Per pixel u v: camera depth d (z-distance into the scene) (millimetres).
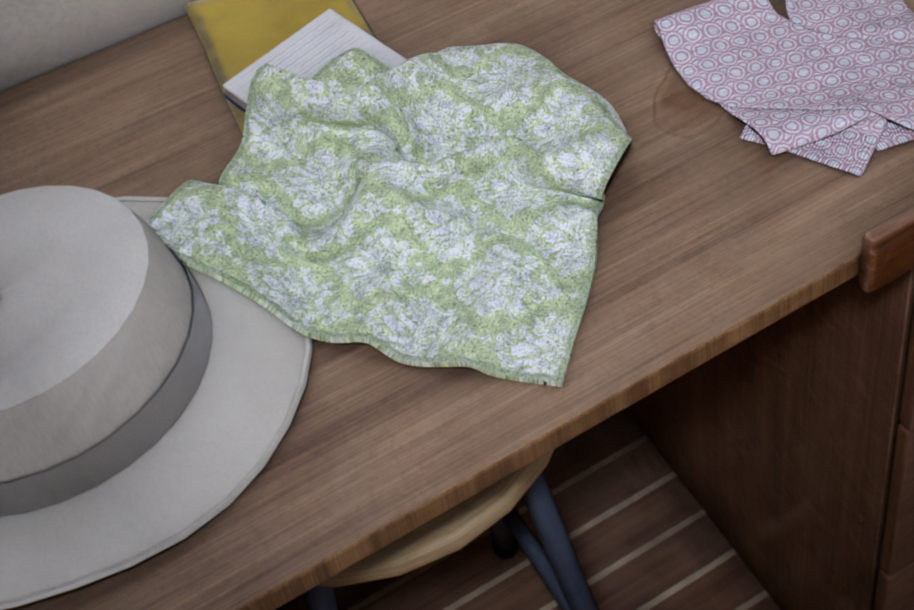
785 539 1474
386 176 981
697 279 957
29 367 792
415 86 1049
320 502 860
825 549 1392
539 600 1601
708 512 1653
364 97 1012
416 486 863
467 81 1075
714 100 1067
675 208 1002
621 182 1022
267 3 1180
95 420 817
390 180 981
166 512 844
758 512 1511
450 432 888
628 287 956
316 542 841
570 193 1010
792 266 960
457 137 1042
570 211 988
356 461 878
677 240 982
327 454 882
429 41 1139
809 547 1426
